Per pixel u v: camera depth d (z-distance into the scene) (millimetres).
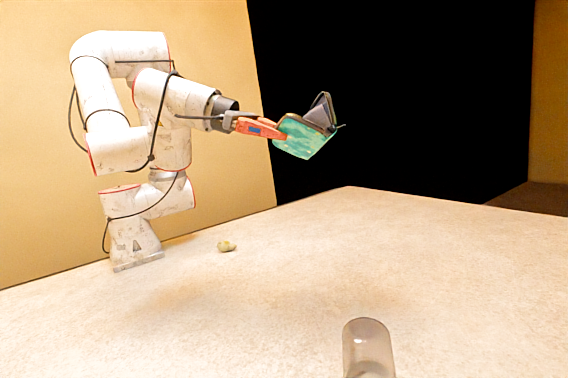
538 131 3471
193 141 1479
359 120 2057
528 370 389
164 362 495
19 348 587
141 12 1300
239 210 1653
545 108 3371
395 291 596
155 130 525
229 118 462
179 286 740
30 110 1143
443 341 456
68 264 1262
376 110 2134
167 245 1036
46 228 1209
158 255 928
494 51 2907
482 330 466
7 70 1096
